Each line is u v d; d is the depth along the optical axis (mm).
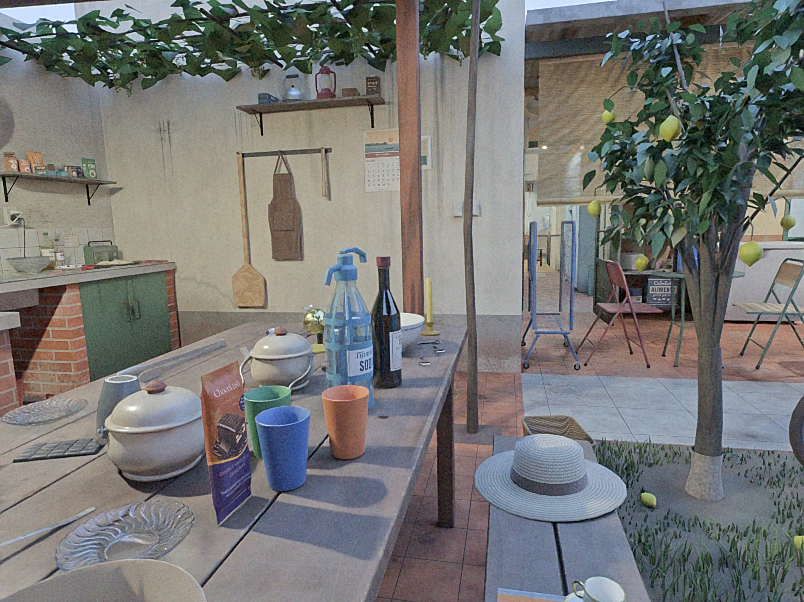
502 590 947
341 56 3628
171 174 4171
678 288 5807
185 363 1440
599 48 3390
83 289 3363
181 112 4068
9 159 3362
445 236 3779
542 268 12293
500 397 3302
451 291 3833
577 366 3835
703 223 1719
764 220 5732
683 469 2292
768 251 5192
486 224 3703
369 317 1018
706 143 1559
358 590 525
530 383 3572
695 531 1837
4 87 3408
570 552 1051
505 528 1139
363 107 3758
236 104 3961
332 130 3834
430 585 1599
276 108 3790
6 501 718
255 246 4113
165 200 4220
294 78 3833
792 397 3165
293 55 3452
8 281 2825
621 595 832
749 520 1835
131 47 3336
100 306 3505
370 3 2856
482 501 2074
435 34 3171
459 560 1715
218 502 644
